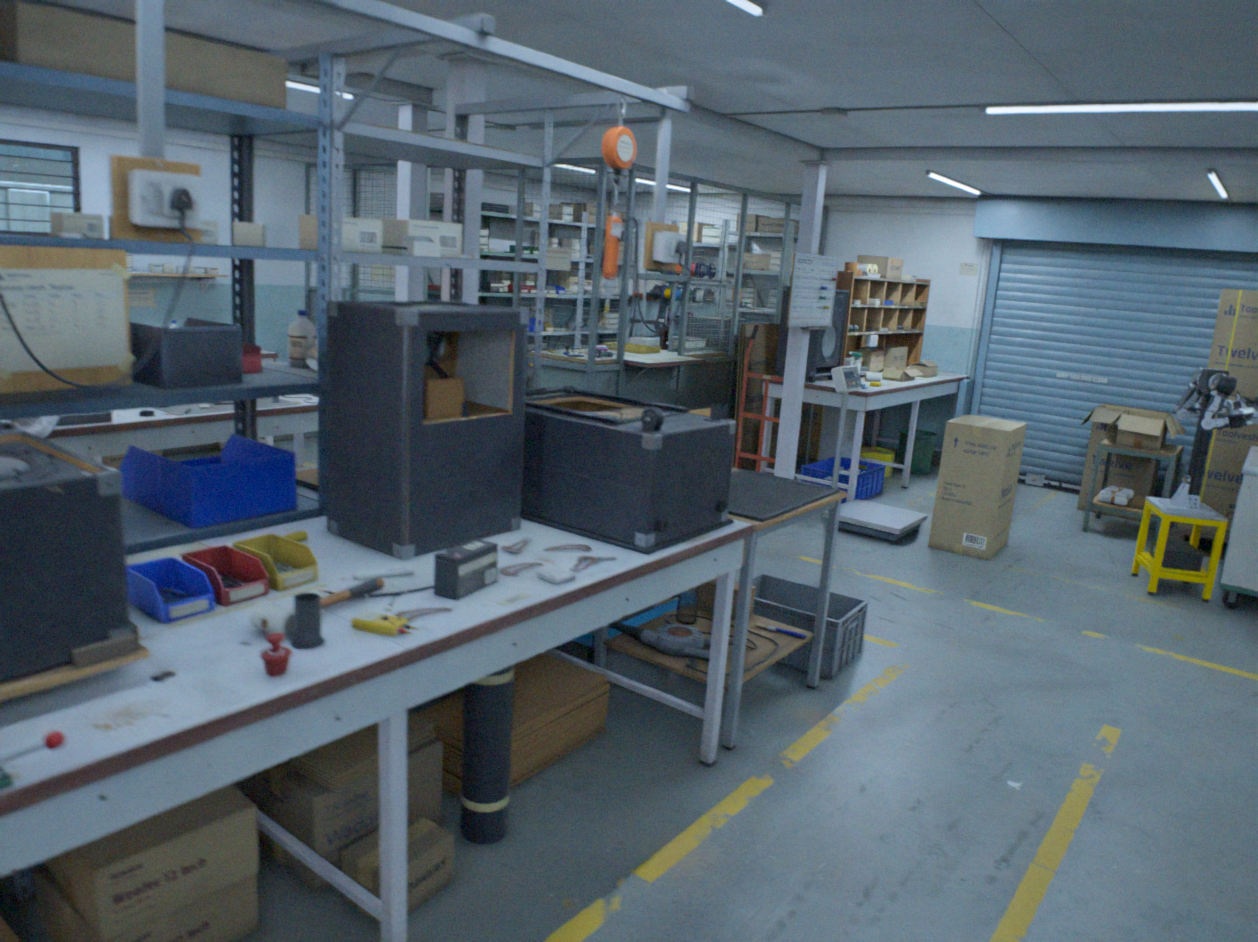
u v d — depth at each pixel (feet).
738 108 14.074
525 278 28.841
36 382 6.078
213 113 6.959
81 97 6.393
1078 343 23.383
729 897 7.398
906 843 8.271
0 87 6.046
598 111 15.268
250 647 5.420
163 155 4.927
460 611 6.225
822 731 10.285
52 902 6.117
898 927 7.146
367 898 6.262
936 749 10.027
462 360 8.263
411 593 6.488
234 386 7.456
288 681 5.034
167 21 10.434
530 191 28.868
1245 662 12.999
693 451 8.111
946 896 7.552
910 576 16.024
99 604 4.640
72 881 5.872
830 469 22.550
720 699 9.276
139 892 5.765
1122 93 10.784
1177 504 15.863
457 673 6.005
